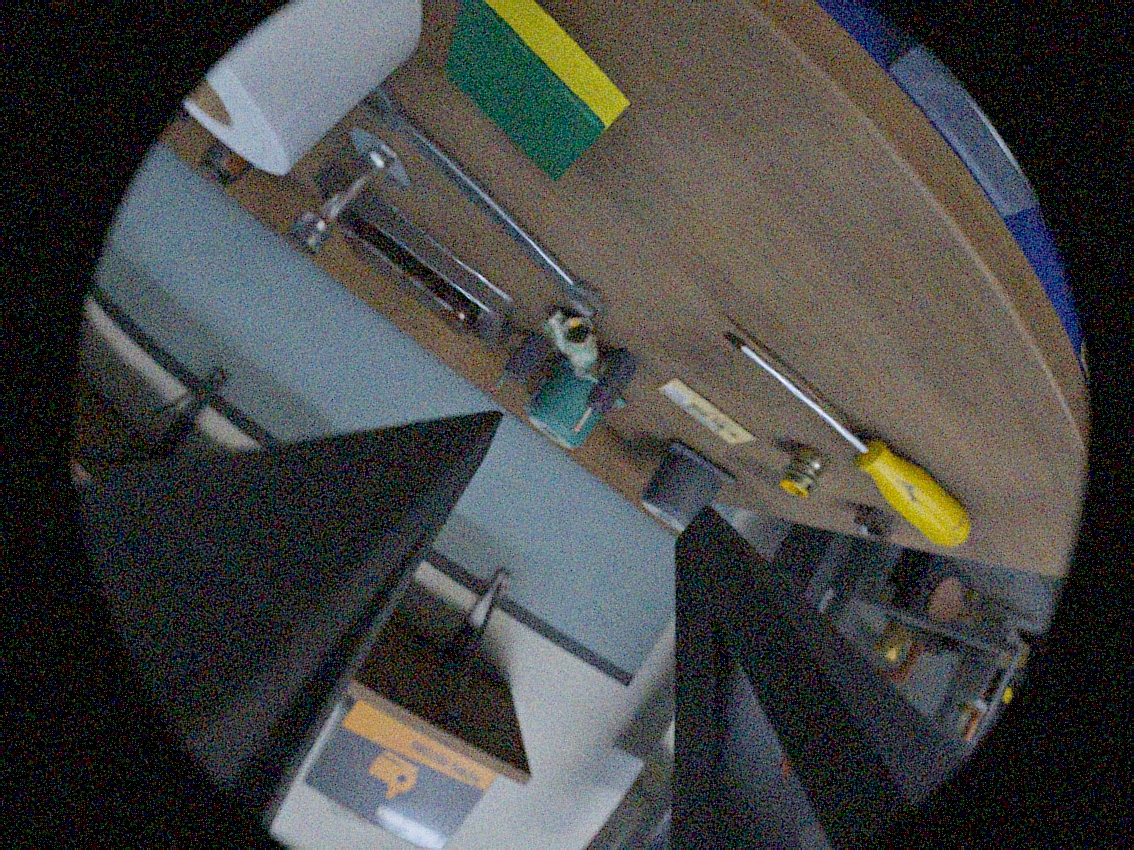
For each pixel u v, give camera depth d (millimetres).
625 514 764
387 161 375
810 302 229
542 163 226
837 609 628
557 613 726
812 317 237
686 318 318
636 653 760
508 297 501
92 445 435
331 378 650
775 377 277
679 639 69
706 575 69
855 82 135
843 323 226
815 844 485
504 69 182
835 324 230
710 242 238
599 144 224
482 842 675
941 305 177
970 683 527
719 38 141
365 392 662
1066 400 165
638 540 769
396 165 374
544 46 171
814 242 195
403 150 351
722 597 63
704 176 202
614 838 2853
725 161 187
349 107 221
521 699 705
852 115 137
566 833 713
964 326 177
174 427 580
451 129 287
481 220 381
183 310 594
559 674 723
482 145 284
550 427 537
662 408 509
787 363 288
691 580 72
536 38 169
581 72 179
